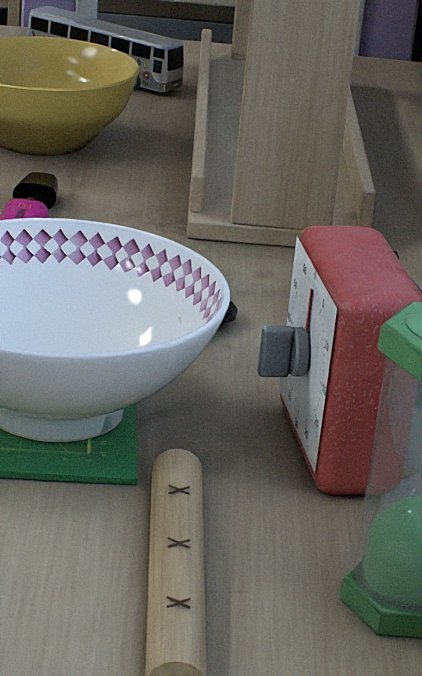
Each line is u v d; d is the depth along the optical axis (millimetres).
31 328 746
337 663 572
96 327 749
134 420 718
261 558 631
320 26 876
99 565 616
